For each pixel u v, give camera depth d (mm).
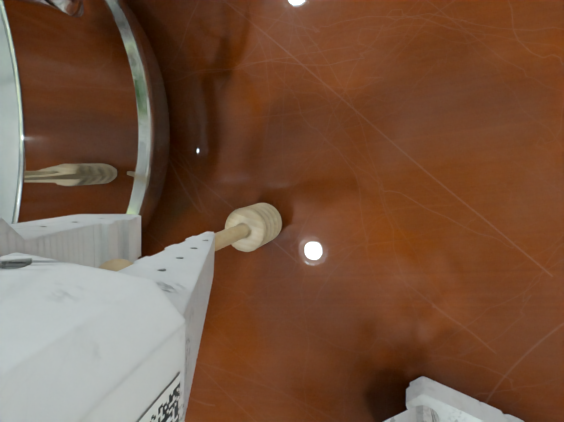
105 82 151
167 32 202
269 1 184
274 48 186
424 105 169
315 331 199
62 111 132
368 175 180
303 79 184
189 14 197
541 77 155
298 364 205
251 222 173
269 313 206
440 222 173
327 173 186
